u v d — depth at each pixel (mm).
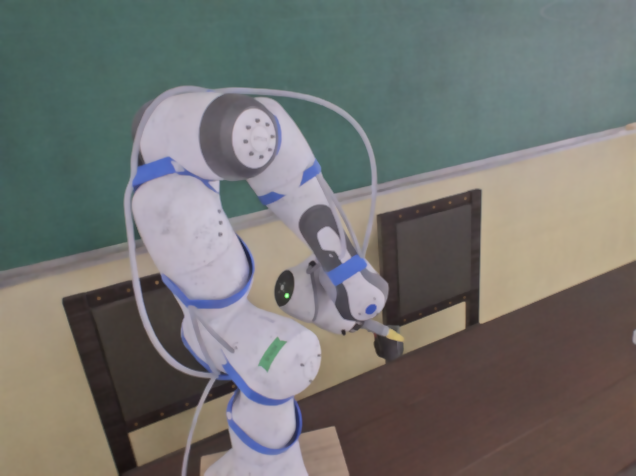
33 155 1251
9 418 1421
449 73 1803
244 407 684
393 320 1840
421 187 1915
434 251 1836
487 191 2096
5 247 1279
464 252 1915
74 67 1240
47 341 1411
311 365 642
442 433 948
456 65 1808
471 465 870
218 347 678
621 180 2539
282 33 1466
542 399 1012
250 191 1559
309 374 642
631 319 1262
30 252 1310
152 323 1386
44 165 1268
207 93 550
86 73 1256
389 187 1805
